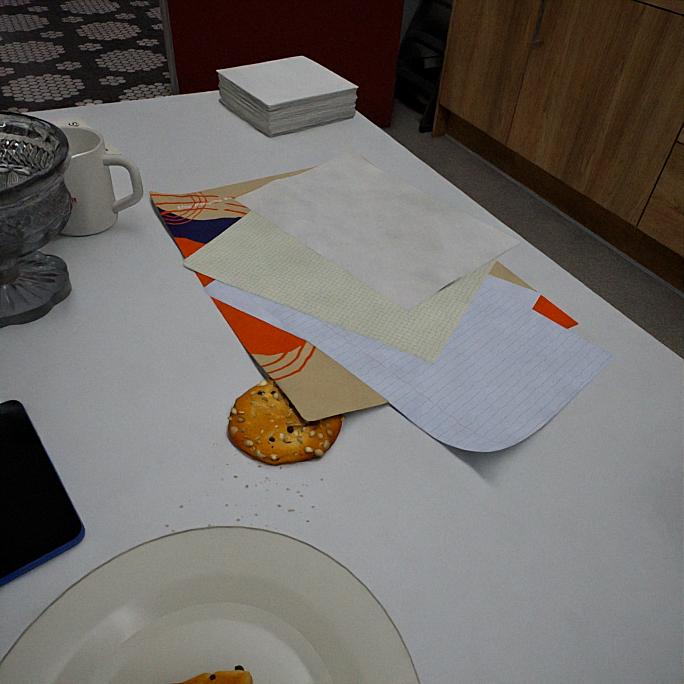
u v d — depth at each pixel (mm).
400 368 542
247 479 448
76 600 357
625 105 1815
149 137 875
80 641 343
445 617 380
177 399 503
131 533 411
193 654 350
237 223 712
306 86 927
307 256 667
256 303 602
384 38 2488
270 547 388
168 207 719
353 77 2577
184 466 454
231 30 2392
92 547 402
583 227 2164
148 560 377
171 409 494
